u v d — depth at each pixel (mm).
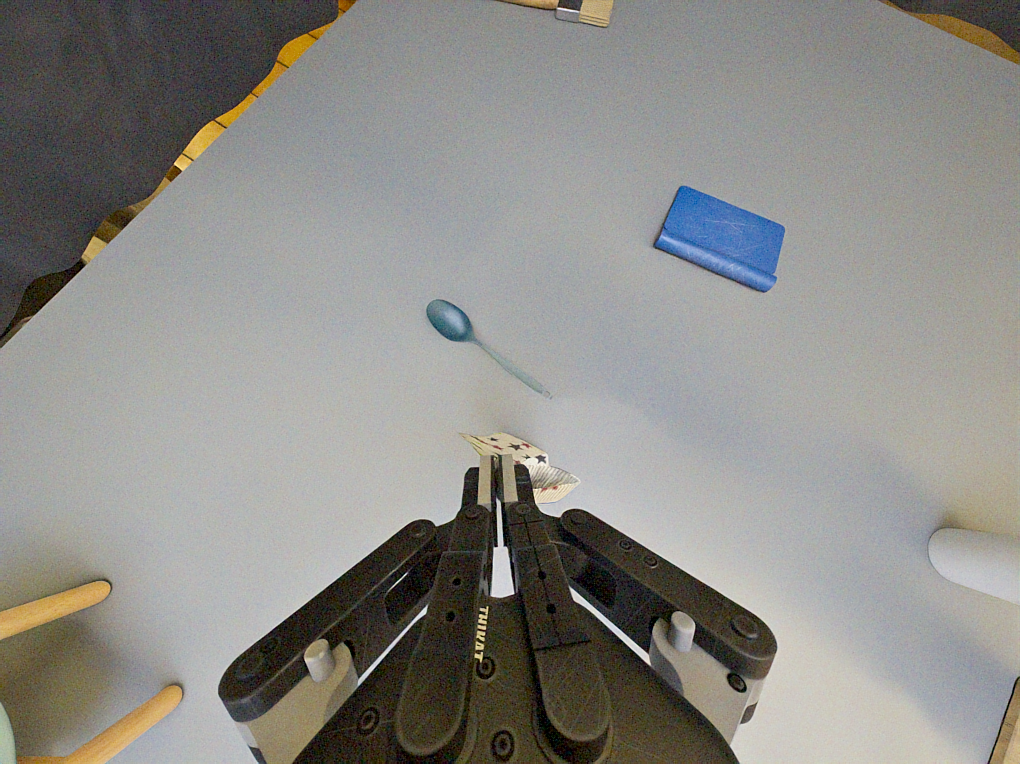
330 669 76
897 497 370
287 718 69
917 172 452
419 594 107
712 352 402
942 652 341
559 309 412
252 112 468
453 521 118
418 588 108
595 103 473
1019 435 384
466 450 379
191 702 331
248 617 345
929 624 346
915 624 346
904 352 403
